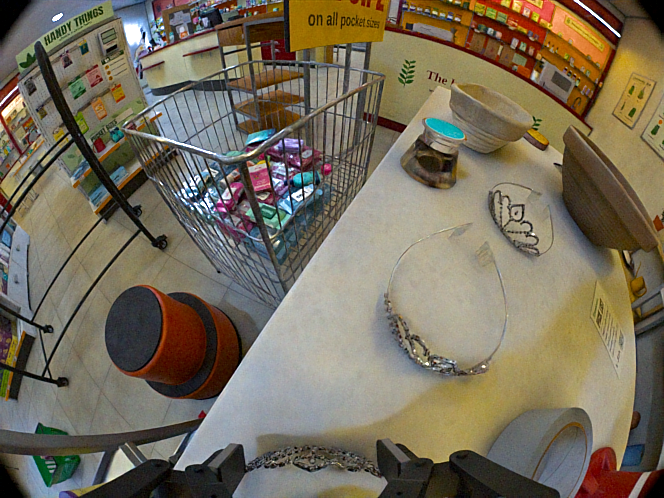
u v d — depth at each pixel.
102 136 0.925
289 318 0.153
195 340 0.571
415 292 0.168
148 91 3.361
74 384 0.514
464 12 1.424
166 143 0.245
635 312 0.476
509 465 0.069
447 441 0.106
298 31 0.156
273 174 0.610
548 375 0.123
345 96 0.324
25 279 0.656
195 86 2.576
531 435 0.075
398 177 0.241
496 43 0.841
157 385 0.515
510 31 1.280
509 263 0.187
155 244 0.957
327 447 0.107
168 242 1.056
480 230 0.207
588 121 1.313
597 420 0.078
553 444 0.080
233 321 0.868
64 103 0.334
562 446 0.070
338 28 0.199
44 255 0.893
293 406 0.121
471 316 0.158
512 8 0.933
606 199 0.143
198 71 2.221
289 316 0.154
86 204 1.228
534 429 0.078
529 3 0.748
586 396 0.100
